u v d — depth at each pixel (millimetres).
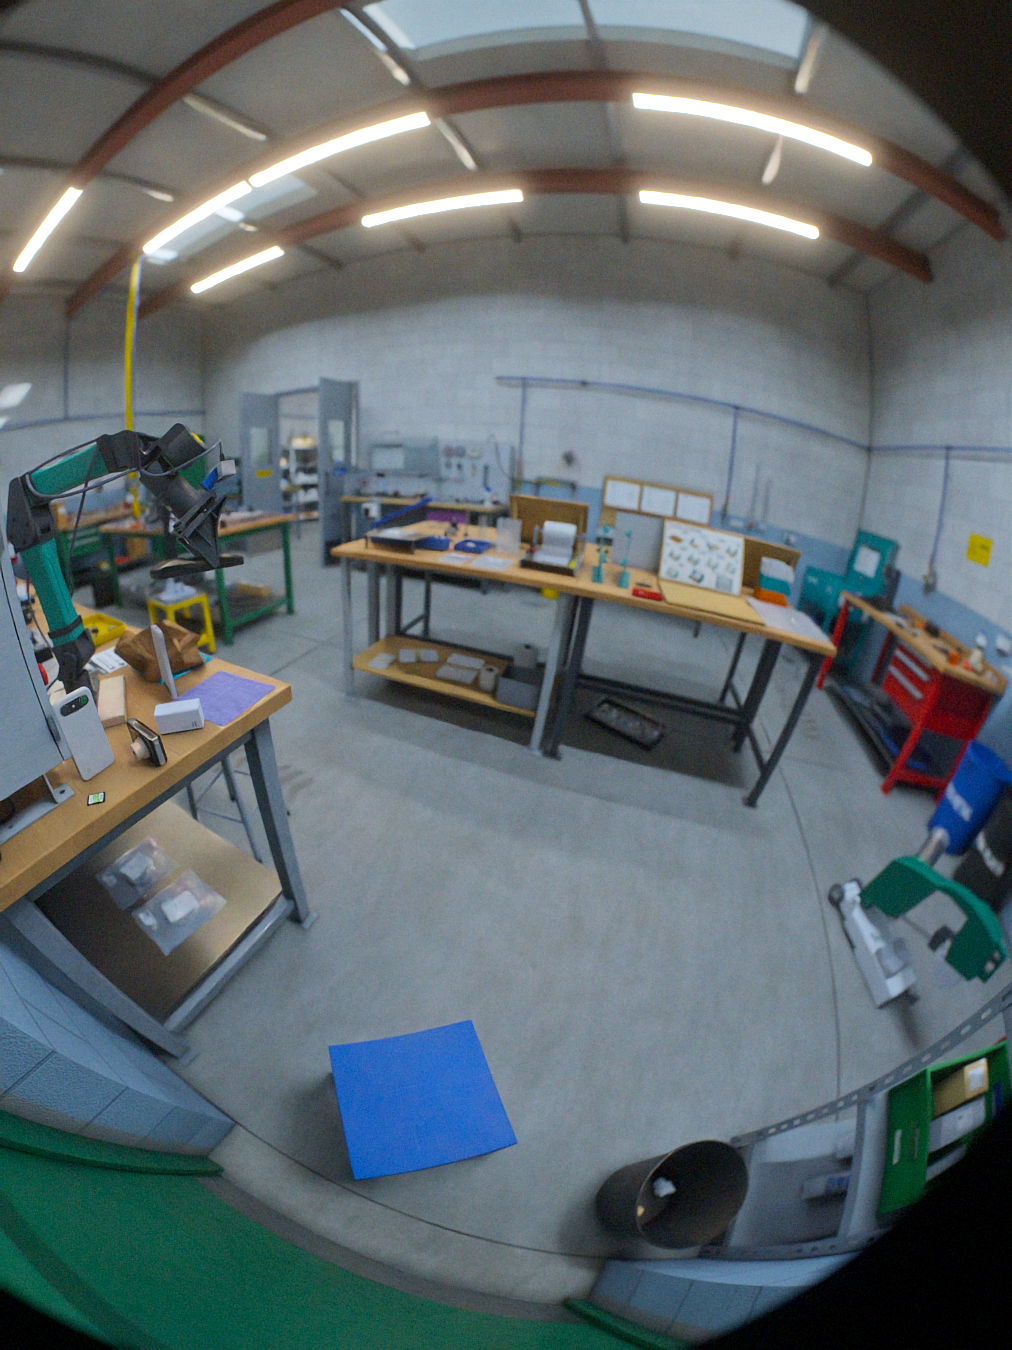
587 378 3660
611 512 4080
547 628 3586
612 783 1825
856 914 809
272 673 2745
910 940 609
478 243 3432
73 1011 430
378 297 4212
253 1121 583
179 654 869
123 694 775
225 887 1124
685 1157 340
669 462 3613
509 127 1466
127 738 674
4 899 345
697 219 1974
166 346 5028
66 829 462
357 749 2068
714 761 1909
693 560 1760
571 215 2598
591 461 4005
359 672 2793
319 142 1527
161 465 589
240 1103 625
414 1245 290
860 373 2055
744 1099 469
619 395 3582
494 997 970
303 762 1958
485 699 2116
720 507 3511
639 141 1253
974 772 761
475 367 4137
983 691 868
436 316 4050
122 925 923
